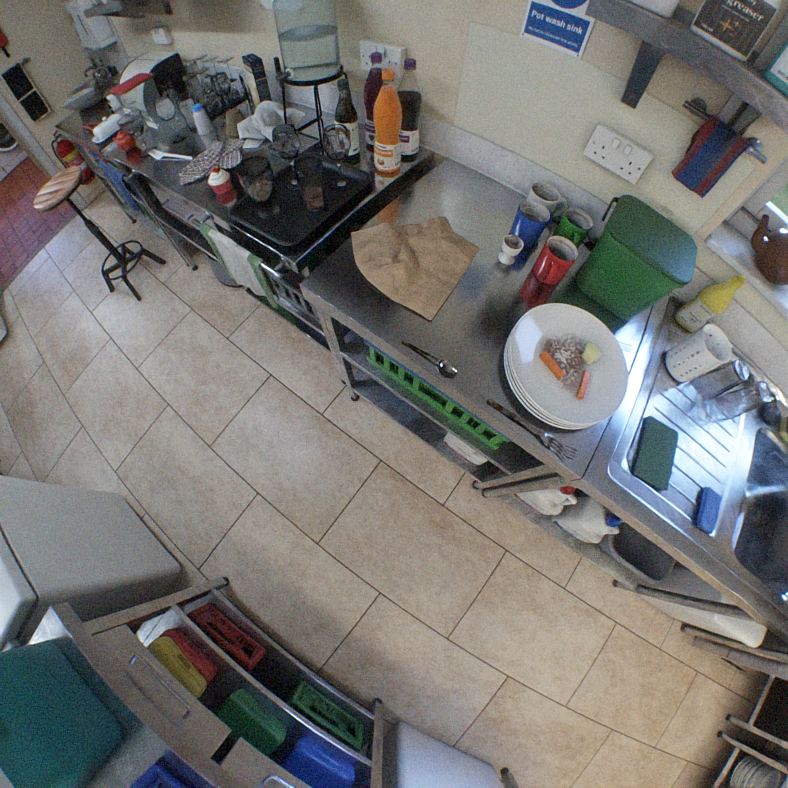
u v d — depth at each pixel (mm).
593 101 550
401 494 1449
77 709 348
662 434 653
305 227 784
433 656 1220
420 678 1185
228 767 449
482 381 666
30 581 558
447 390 688
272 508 1403
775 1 156
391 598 1300
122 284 1783
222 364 1620
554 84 569
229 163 884
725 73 262
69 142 1553
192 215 940
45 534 728
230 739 715
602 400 603
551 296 746
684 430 668
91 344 1634
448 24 568
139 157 924
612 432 640
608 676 1175
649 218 594
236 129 927
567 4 406
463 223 812
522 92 628
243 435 1505
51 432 1442
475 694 1162
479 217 823
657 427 659
